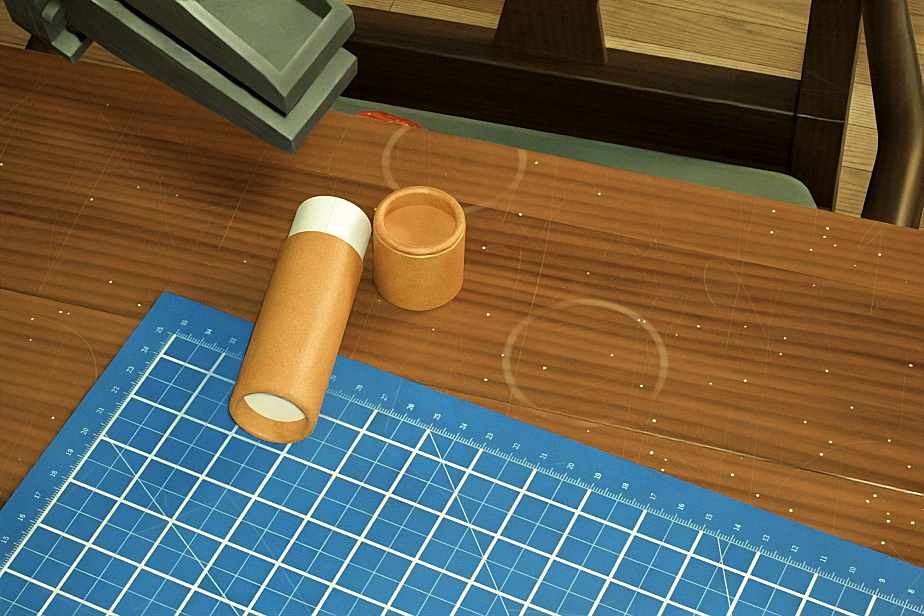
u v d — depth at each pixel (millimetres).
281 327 996
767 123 1523
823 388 1023
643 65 1543
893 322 1047
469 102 1580
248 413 1000
